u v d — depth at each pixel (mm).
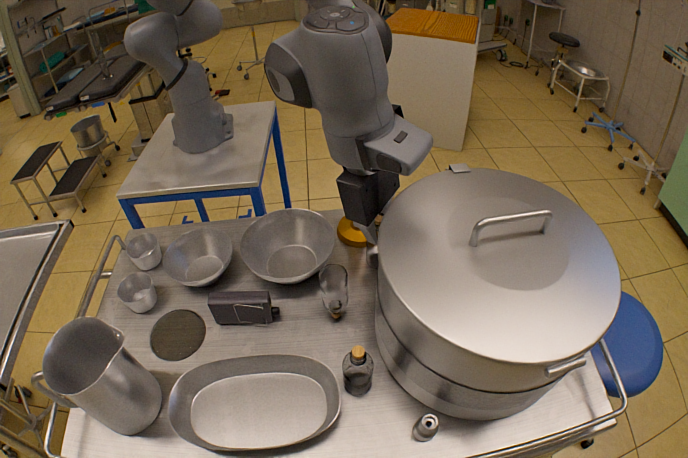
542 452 387
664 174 2104
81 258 1954
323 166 2402
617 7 2261
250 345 547
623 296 842
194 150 981
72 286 1800
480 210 443
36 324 1615
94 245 2026
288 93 427
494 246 399
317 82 376
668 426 965
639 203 1959
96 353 459
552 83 3067
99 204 2320
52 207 2229
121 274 665
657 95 2114
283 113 3001
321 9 355
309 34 340
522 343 319
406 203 473
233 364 495
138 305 575
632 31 2184
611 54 2575
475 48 1922
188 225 752
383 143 413
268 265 656
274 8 5423
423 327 352
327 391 476
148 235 684
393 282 388
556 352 308
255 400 480
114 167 2652
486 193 467
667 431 950
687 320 1301
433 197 473
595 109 2936
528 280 361
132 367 421
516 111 2865
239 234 722
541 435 403
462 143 2388
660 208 1888
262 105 1169
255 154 953
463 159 2372
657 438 951
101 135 2590
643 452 935
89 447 423
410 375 436
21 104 3863
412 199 477
